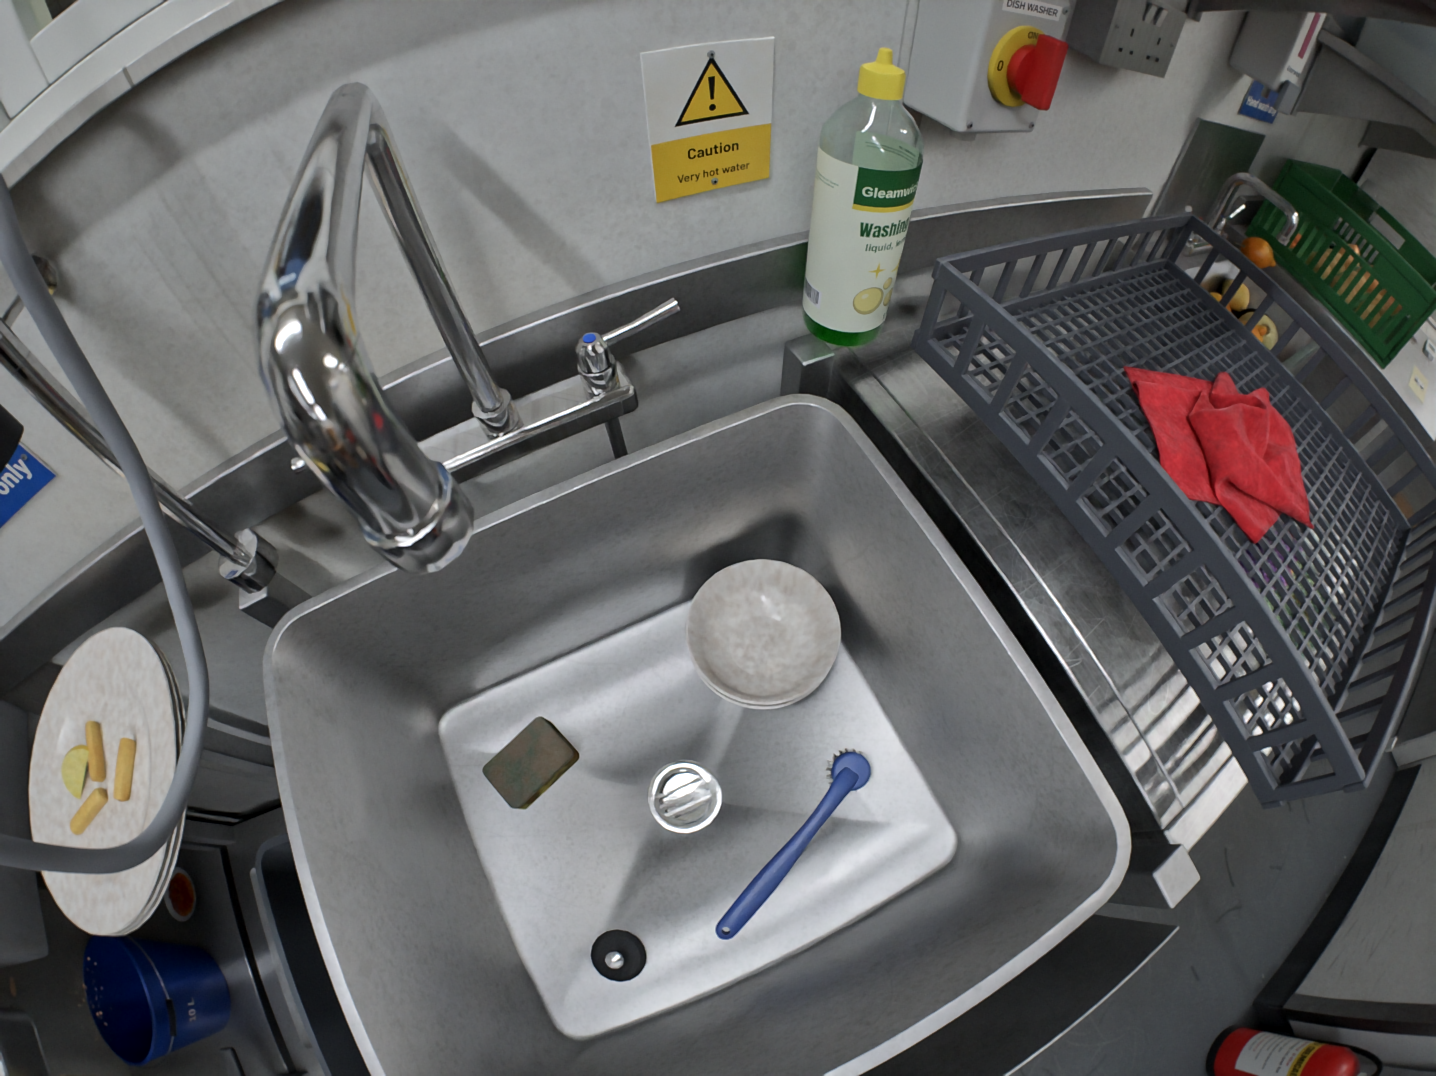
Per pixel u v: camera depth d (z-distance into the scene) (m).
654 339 0.474
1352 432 0.419
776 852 0.537
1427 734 0.862
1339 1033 0.465
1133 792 0.374
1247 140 0.562
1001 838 0.440
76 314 0.189
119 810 0.249
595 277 0.416
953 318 0.475
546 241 0.369
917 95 0.360
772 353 0.594
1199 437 0.412
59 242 0.151
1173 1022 0.776
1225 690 0.295
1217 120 0.512
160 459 0.309
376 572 0.377
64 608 0.302
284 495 0.393
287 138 0.212
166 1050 0.424
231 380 0.308
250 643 0.532
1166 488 0.297
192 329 0.260
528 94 0.271
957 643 0.407
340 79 0.203
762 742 0.594
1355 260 0.551
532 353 0.424
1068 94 0.419
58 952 0.490
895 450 0.543
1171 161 0.566
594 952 0.476
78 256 0.167
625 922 0.499
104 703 0.290
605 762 0.583
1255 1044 0.607
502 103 0.268
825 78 0.341
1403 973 0.408
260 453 0.349
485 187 0.311
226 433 0.336
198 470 0.340
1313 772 1.029
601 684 0.626
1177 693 0.402
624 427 0.584
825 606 0.589
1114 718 0.396
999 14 0.260
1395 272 0.482
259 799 0.881
